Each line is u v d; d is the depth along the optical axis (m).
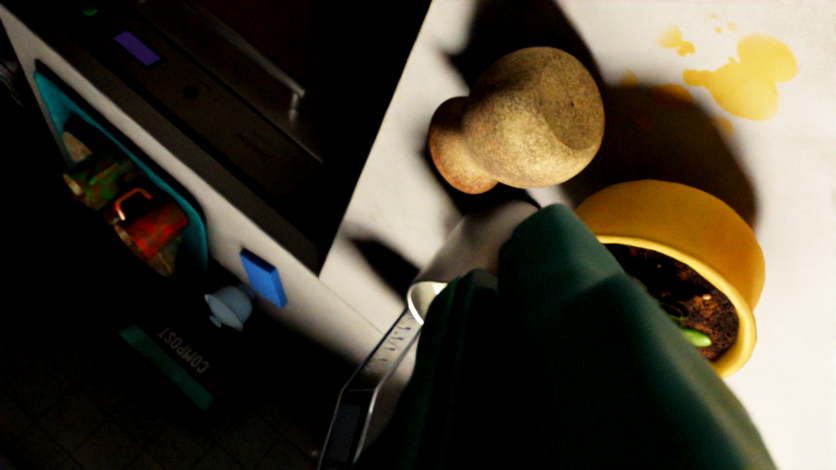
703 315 0.251
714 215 0.243
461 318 0.061
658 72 0.254
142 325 0.956
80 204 1.260
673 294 0.254
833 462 0.351
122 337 0.925
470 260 0.329
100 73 0.748
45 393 1.044
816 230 0.255
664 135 0.274
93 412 1.056
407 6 1.048
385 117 0.401
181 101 0.779
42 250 1.179
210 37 0.852
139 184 0.890
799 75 0.215
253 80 0.835
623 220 0.255
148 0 0.851
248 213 0.713
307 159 0.797
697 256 0.223
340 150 0.835
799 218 0.256
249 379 1.188
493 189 0.382
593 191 0.328
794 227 0.261
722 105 0.244
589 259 0.053
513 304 0.051
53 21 0.810
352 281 0.635
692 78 0.245
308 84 0.866
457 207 0.421
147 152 0.773
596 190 0.326
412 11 1.044
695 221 0.242
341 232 0.568
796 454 0.370
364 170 0.464
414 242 0.494
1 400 1.011
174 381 0.917
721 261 0.233
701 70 0.240
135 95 0.748
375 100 0.894
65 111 0.879
